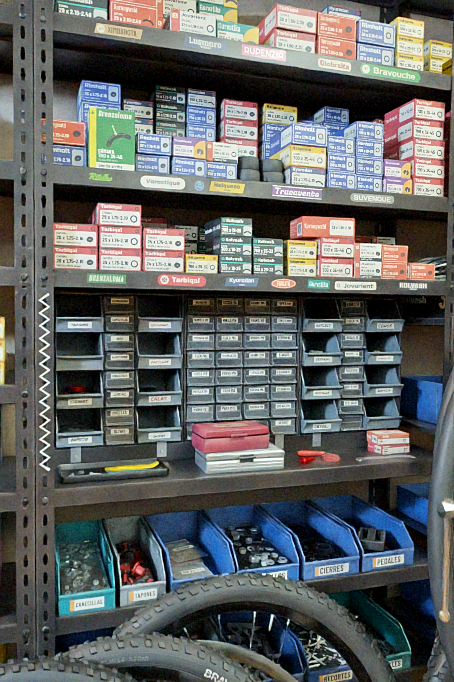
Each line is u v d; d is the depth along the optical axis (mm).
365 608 1655
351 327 1617
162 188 1213
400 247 1428
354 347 1588
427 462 1448
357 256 1388
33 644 1175
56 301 1322
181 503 1584
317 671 1384
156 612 1202
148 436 1379
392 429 1599
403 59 1394
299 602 1259
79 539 1475
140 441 1374
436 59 1619
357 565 1405
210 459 1298
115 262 1219
